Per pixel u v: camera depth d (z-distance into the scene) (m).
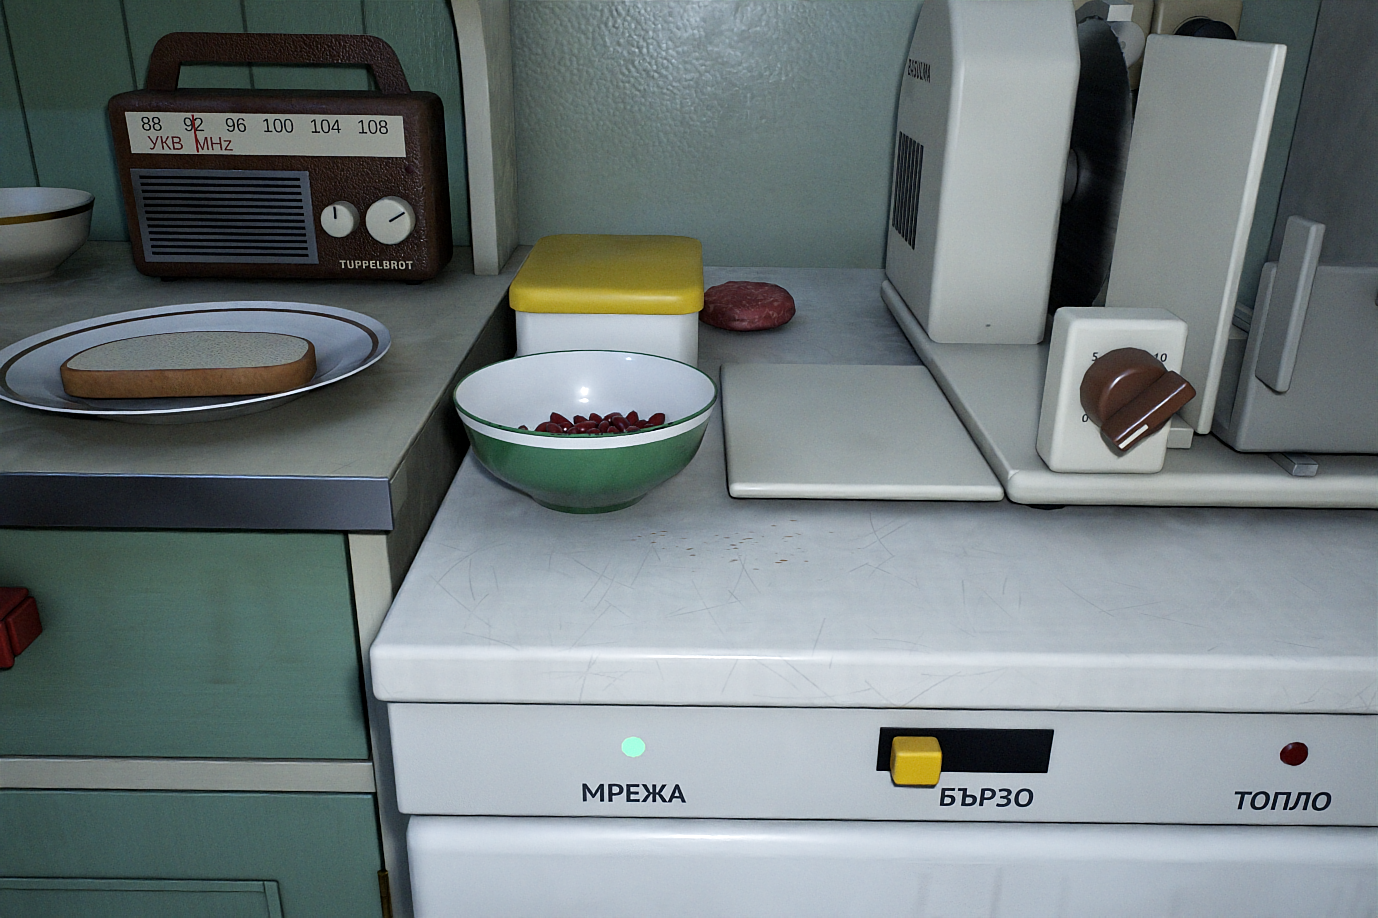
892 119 0.893
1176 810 0.403
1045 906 0.417
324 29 0.846
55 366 0.566
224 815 0.580
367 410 0.550
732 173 0.909
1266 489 0.463
